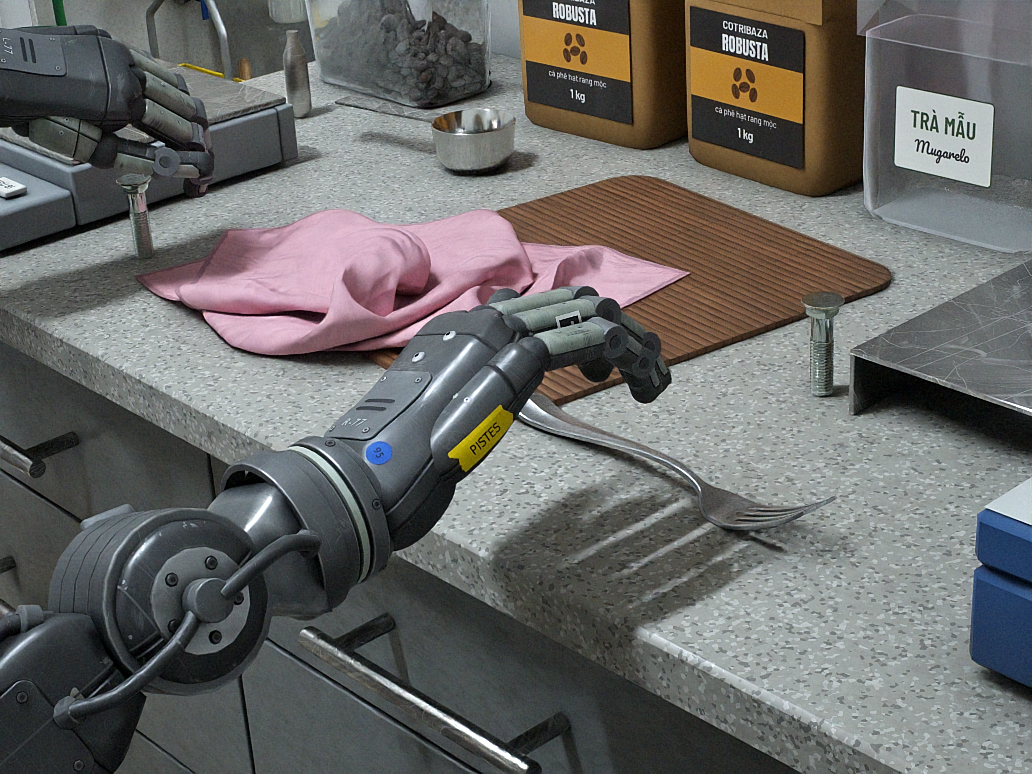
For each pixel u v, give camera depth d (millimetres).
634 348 770
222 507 713
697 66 1252
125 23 3362
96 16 3319
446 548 854
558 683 877
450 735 878
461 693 943
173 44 3442
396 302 1059
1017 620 696
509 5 1541
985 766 676
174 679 655
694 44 1247
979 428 913
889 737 695
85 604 659
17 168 1267
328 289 1076
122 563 652
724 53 1228
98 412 1146
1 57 1049
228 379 1011
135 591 648
